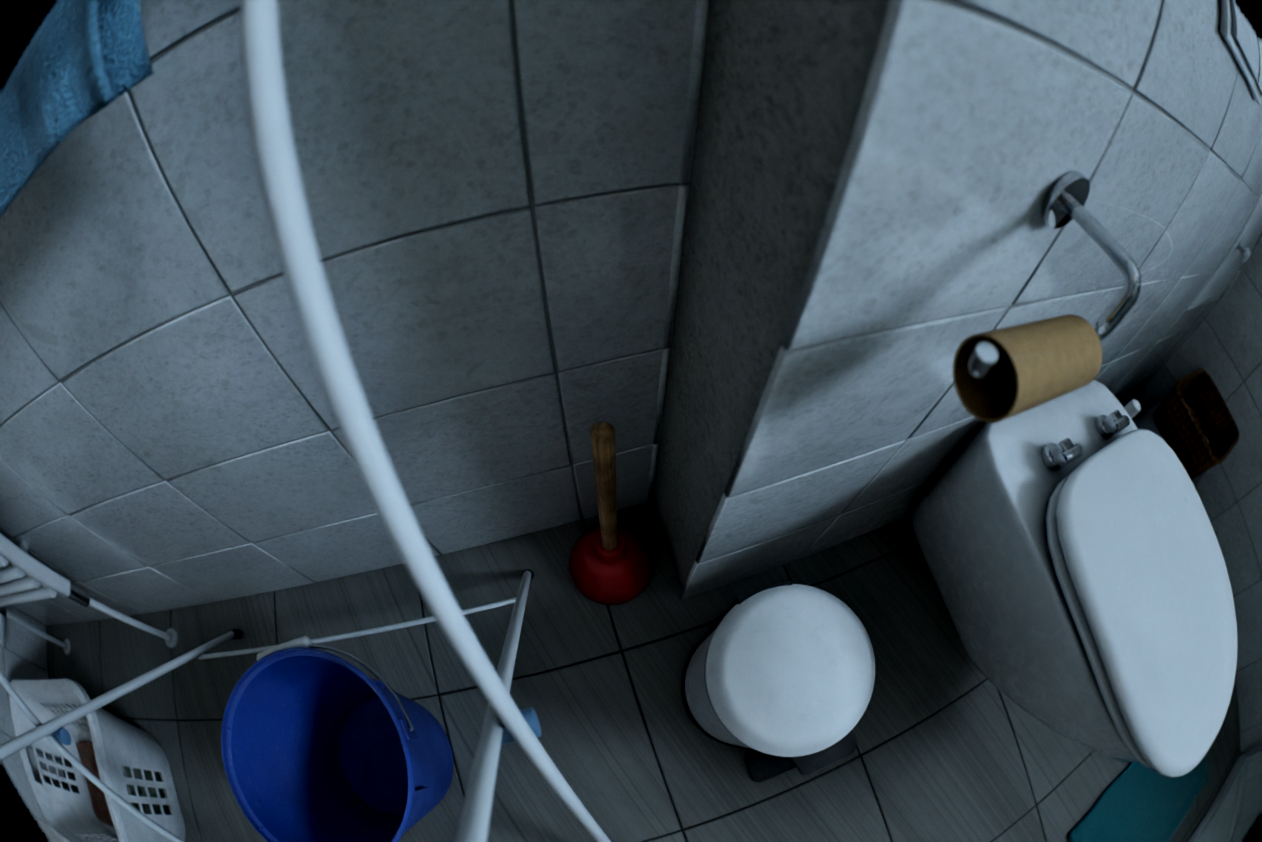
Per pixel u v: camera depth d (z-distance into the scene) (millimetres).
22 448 266
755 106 253
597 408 605
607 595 770
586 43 261
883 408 406
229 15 153
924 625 781
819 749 463
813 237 244
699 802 632
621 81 290
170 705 594
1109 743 328
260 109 104
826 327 278
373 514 646
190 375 344
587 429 636
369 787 598
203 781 532
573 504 807
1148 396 987
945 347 350
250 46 92
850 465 502
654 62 284
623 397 603
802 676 481
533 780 640
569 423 613
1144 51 129
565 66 271
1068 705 388
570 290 439
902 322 299
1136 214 268
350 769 609
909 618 789
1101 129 184
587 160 336
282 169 117
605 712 704
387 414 494
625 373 565
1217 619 315
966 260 262
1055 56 141
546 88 280
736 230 326
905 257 244
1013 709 685
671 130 334
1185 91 150
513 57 255
